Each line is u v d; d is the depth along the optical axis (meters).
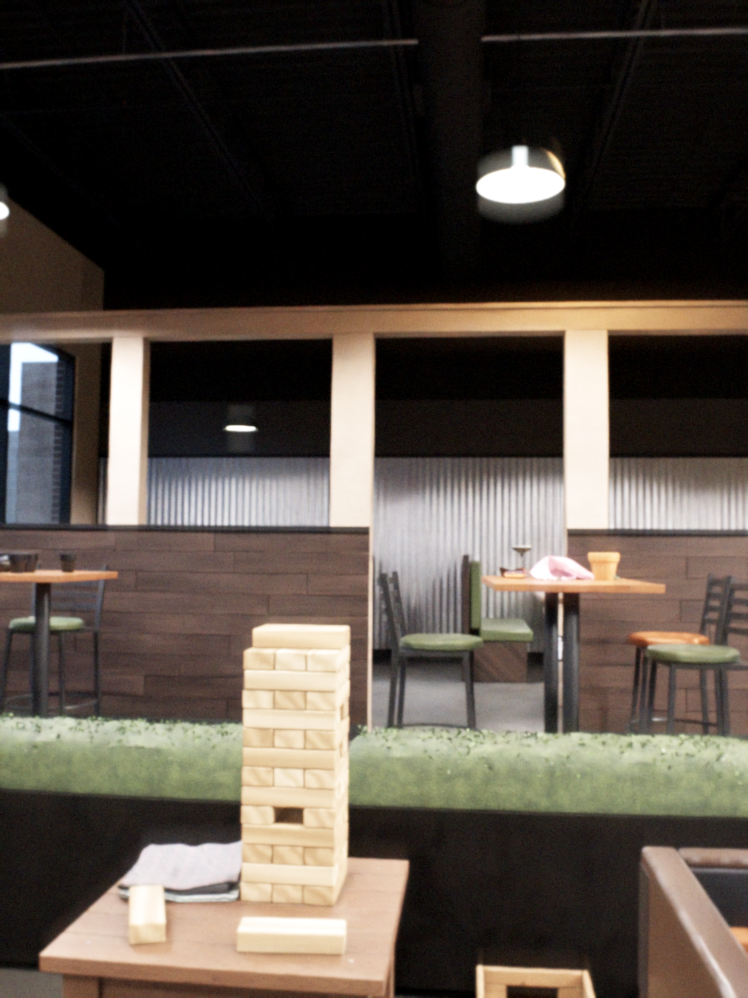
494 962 2.344
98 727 2.641
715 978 0.797
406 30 6.452
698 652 3.855
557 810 2.376
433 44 4.913
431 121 5.902
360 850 2.398
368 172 8.998
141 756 2.503
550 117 7.764
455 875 2.368
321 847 1.884
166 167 8.295
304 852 1.887
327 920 1.701
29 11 6.219
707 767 2.361
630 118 7.739
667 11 6.178
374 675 8.633
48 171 9.022
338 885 1.931
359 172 9.006
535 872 2.347
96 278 10.244
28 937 2.466
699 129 7.922
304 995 1.598
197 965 1.590
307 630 1.979
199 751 2.495
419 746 2.476
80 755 2.519
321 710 1.900
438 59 5.047
